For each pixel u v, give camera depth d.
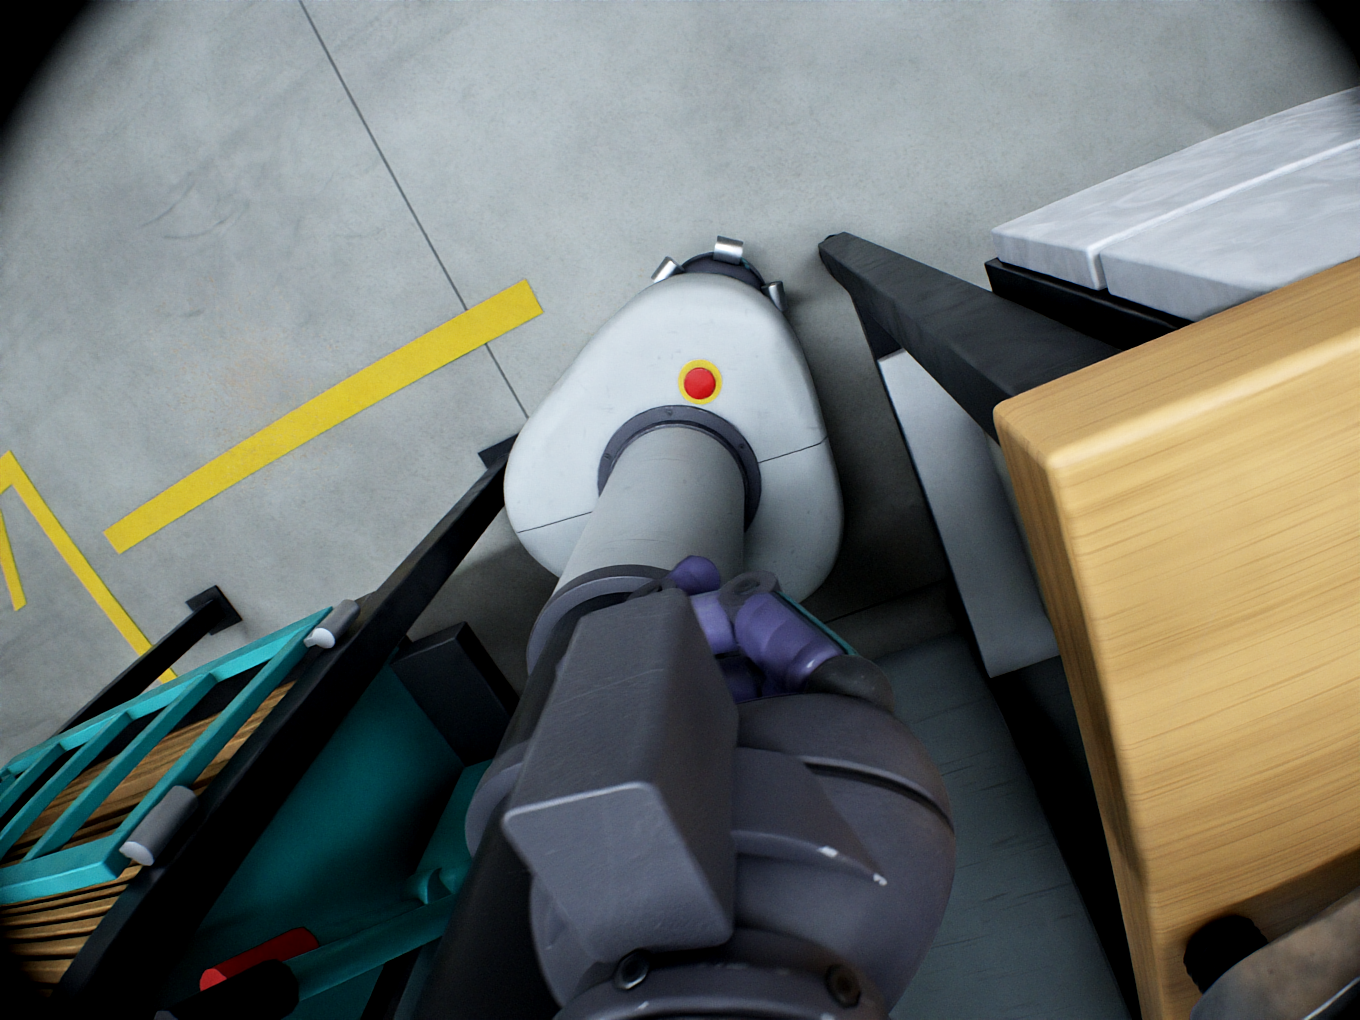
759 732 0.085
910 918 0.072
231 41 0.845
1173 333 0.124
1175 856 0.142
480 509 0.899
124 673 1.031
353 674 0.598
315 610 1.230
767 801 0.074
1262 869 0.143
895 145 0.867
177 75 0.864
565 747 0.062
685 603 0.080
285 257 0.970
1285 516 0.108
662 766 0.058
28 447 1.128
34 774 0.701
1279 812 0.136
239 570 1.205
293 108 0.882
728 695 0.086
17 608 1.289
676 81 0.852
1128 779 0.134
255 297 0.997
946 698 1.044
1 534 1.212
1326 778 0.131
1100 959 0.638
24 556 1.232
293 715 0.522
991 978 0.674
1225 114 0.813
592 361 0.747
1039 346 0.260
